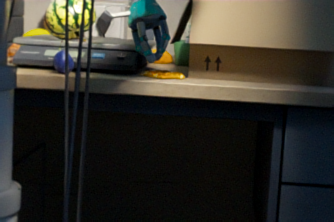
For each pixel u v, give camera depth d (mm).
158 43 1700
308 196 1599
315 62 1636
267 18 1610
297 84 1646
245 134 2269
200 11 1626
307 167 1592
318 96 1539
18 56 1671
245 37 1602
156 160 2300
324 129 1579
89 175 2321
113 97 1607
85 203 2334
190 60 1665
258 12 1615
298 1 1615
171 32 2247
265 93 1547
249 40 1599
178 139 2286
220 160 2285
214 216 2308
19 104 1624
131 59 1671
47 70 1664
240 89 1549
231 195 2296
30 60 1661
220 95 1554
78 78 1050
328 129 1578
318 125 1579
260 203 1858
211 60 1660
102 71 1713
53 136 2314
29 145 2324
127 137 2297
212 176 2293
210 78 1665
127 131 2295
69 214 2342
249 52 1649
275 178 1603
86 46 1718
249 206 2296
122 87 1567
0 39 1110
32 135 2319
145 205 2320
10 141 1145
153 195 2314
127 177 2313
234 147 2276
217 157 2284
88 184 2325
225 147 2279
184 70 1862
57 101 1617
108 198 2326
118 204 2326
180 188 2305
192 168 2294
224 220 2307
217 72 1662
